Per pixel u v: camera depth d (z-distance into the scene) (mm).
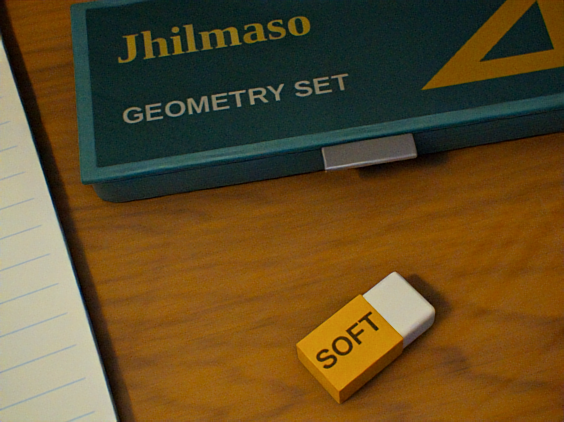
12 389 320
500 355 322
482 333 326
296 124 346
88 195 363
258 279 341
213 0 377
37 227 350
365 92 351
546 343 323
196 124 349
